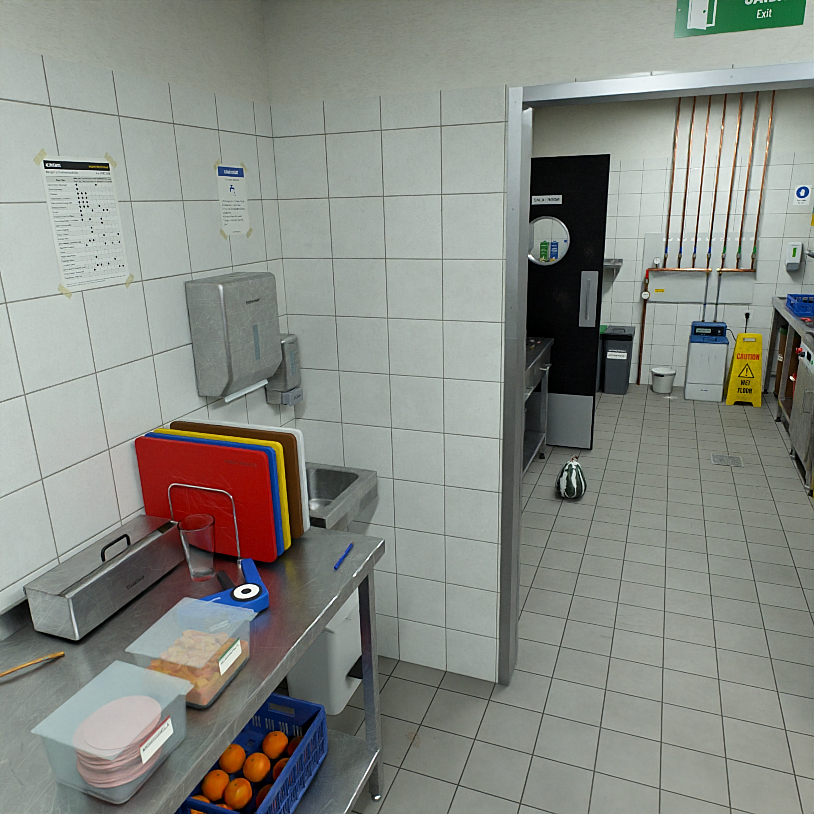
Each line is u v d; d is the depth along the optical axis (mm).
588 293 4488
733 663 2628
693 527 3709
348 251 2265
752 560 3360
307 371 2462
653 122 5887
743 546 3496
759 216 5800
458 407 2284
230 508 1682
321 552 1755
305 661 2373
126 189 1667
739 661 2638
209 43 1911
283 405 2457
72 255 1531
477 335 2185
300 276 2359
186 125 1850
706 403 5899
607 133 6043
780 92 5494
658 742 2258
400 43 2009
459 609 2522
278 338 2142
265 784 1882
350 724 2373
